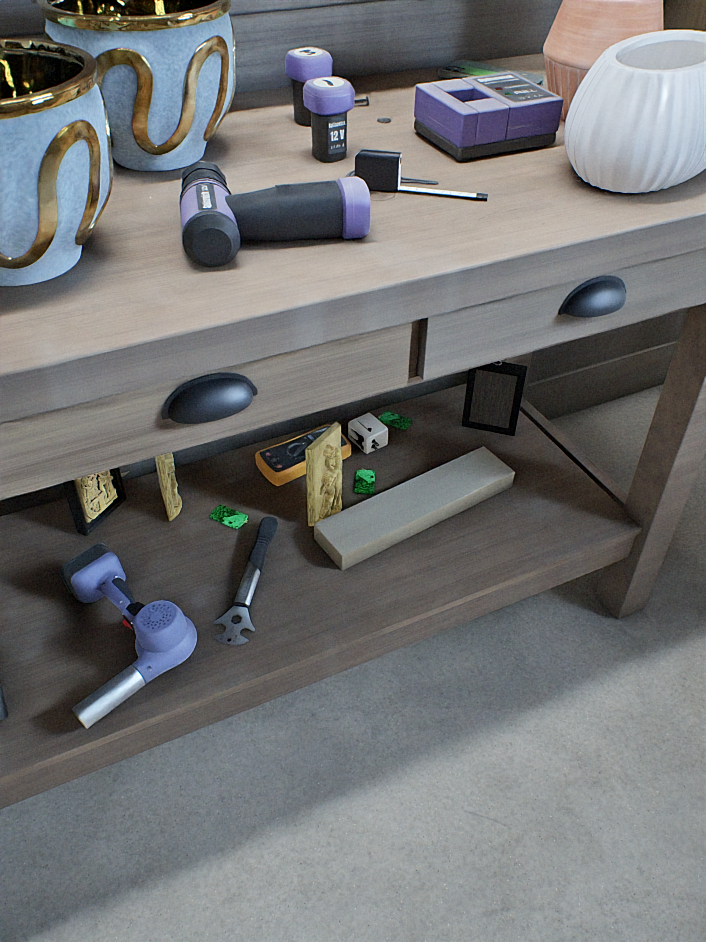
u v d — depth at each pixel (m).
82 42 0.852
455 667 1.499
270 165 1.000
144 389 0.796
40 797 1.302
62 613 1.271
